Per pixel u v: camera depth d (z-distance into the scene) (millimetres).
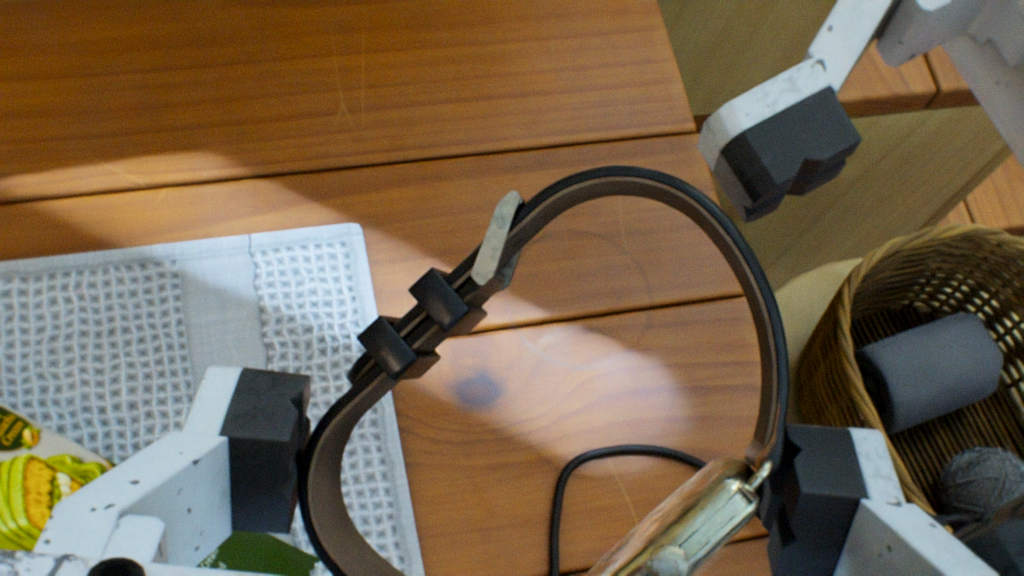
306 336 516
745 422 539
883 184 1048
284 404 171
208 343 507
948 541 161
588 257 558
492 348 532
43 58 551
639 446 522
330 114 565
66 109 543
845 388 811
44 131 537
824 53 181
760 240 1107
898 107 917
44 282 507
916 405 854
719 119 181
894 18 190
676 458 524
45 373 492
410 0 597
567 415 526
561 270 553
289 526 174
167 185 538
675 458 525
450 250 547
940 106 931
